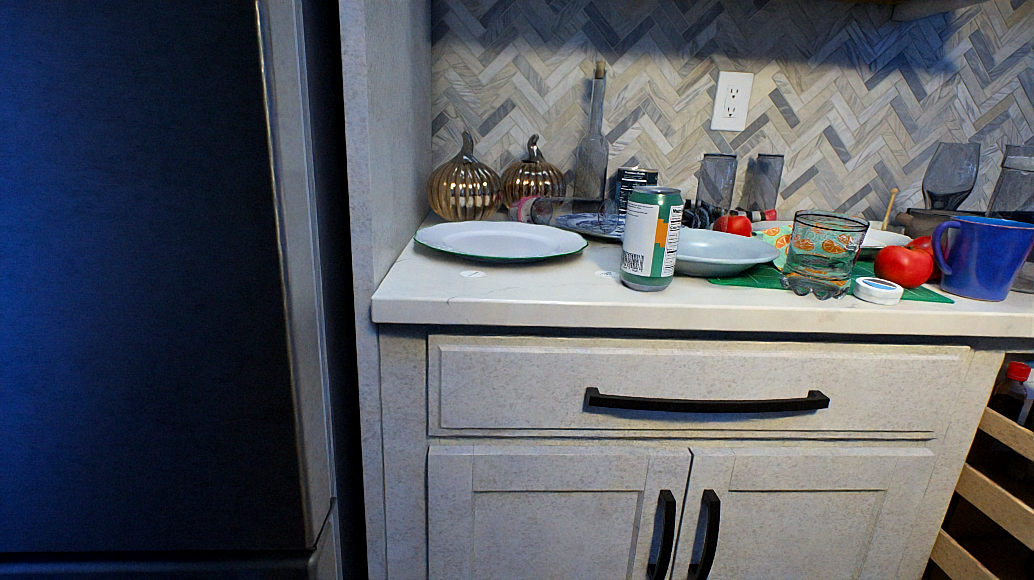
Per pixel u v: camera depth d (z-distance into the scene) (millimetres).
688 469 662
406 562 705
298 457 491
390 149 642
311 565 533
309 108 479
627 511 688
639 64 1091
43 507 488
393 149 663
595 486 661
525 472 647
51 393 454
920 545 758
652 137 1139
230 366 457
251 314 443
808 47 1103
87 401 458
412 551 700
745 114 1133
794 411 645
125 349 446
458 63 1067
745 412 601
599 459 649
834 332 592
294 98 436
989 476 733
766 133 1153
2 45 369
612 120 1123
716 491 676
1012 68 1145
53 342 439
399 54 687
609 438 665
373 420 624
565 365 604
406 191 783
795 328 587
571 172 1151
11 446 467
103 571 516
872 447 693
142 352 447
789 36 1094
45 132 389
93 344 442
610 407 596
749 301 594
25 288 424
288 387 467
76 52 374
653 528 688
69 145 393
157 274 427
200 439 477
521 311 558
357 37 494
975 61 1135
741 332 630
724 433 656
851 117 1155
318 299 526
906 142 1181
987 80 1150
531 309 558
